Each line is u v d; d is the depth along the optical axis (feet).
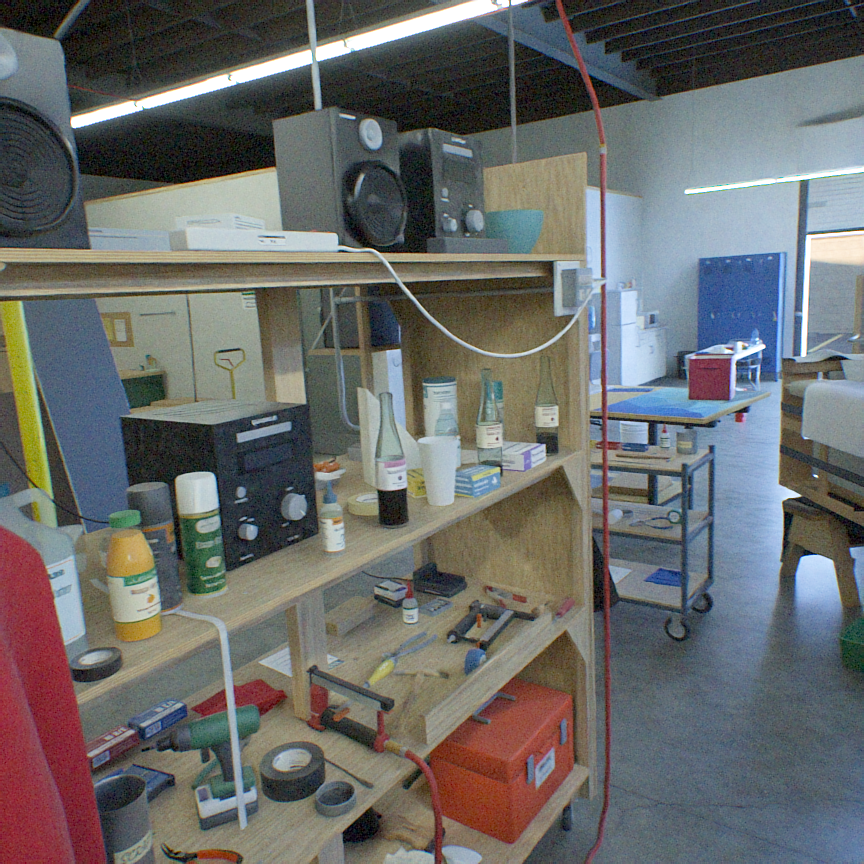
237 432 4.568
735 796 8.602
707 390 16.813
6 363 17.792
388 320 8.334
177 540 4.822
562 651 8.113
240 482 4.611
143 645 3.711
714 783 8.830
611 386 19.325
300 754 5.325
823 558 15.388
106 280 3.428
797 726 9.843
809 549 14.274
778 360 39.412
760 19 33.570
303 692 5.904
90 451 18.333
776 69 37.887
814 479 14.642
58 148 3.323
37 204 3.266
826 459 13.193
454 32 33.211
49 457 18.273
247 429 4.629
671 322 43.151
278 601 4.210
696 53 37.094
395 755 5.442
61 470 18.441
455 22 18.140
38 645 3.092
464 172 6.014
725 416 30.911
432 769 7.404
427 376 8.471
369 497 5.926
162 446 4.731
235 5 29.494
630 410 16.129
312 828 4.763
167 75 35.320
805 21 34.361
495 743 7.133
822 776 8.878
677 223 41.995
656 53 36.230
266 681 6.585
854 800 8.471
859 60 36.075
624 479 18.176
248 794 4.887
